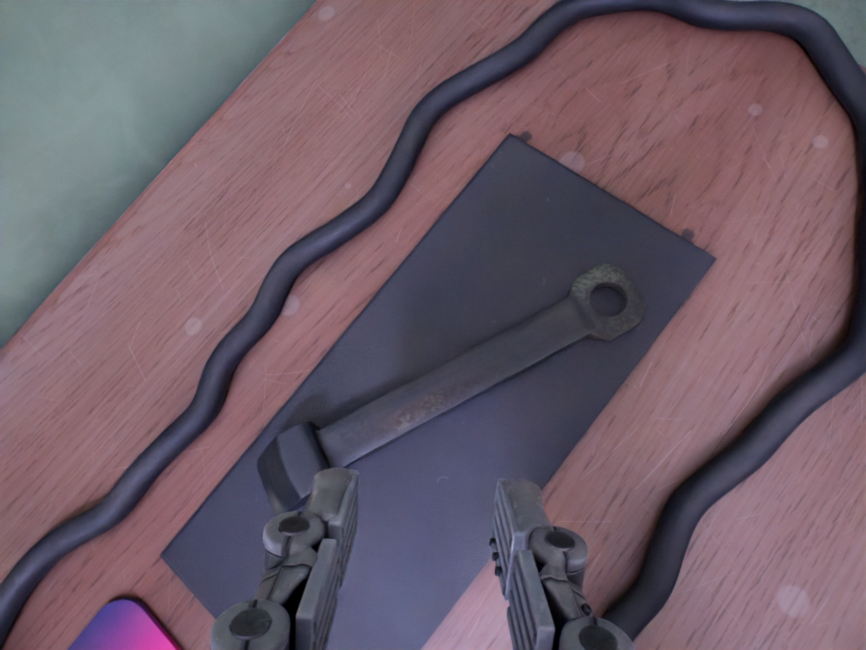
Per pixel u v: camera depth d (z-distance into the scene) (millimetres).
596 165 287
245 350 285
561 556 137
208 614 261
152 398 295
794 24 277
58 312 319
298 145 321
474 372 254
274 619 110
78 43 273
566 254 274
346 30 337
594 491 247
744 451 229
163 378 297
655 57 297
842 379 230
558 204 282
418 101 315
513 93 306
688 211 273
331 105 325
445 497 254
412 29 329
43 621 274
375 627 245
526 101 304
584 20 311
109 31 281
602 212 277
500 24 319
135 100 313
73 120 293
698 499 227
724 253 265
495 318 272
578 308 257
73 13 263
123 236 325
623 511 243
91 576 276
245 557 262
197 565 265
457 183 298
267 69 339
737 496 237
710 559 233
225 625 108
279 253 305
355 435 253
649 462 247
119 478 275
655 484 244
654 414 251
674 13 295
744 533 233
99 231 346
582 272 271
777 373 247
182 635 261
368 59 329
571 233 277
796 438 239
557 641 125
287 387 284
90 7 267
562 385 258
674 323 260
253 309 284
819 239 259
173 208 324
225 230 315
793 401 231
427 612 243
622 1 297
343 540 148
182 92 333
